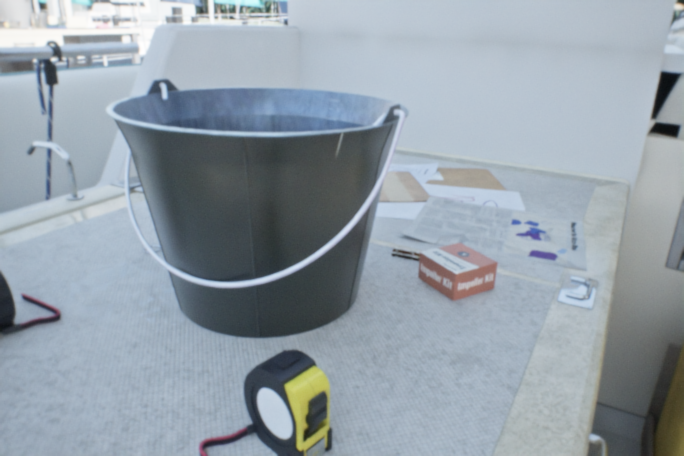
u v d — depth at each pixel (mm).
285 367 394
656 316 1317
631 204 1266
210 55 1243
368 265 738
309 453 399
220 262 514
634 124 1192
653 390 1378
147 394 474
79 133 1485
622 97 1187
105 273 691
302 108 725
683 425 993
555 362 542
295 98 726
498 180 1154
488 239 843
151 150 476
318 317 574
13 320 558
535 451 426
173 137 448
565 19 1193
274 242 501
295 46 1532
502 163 1337
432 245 814
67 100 1438
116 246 773
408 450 422
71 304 615
